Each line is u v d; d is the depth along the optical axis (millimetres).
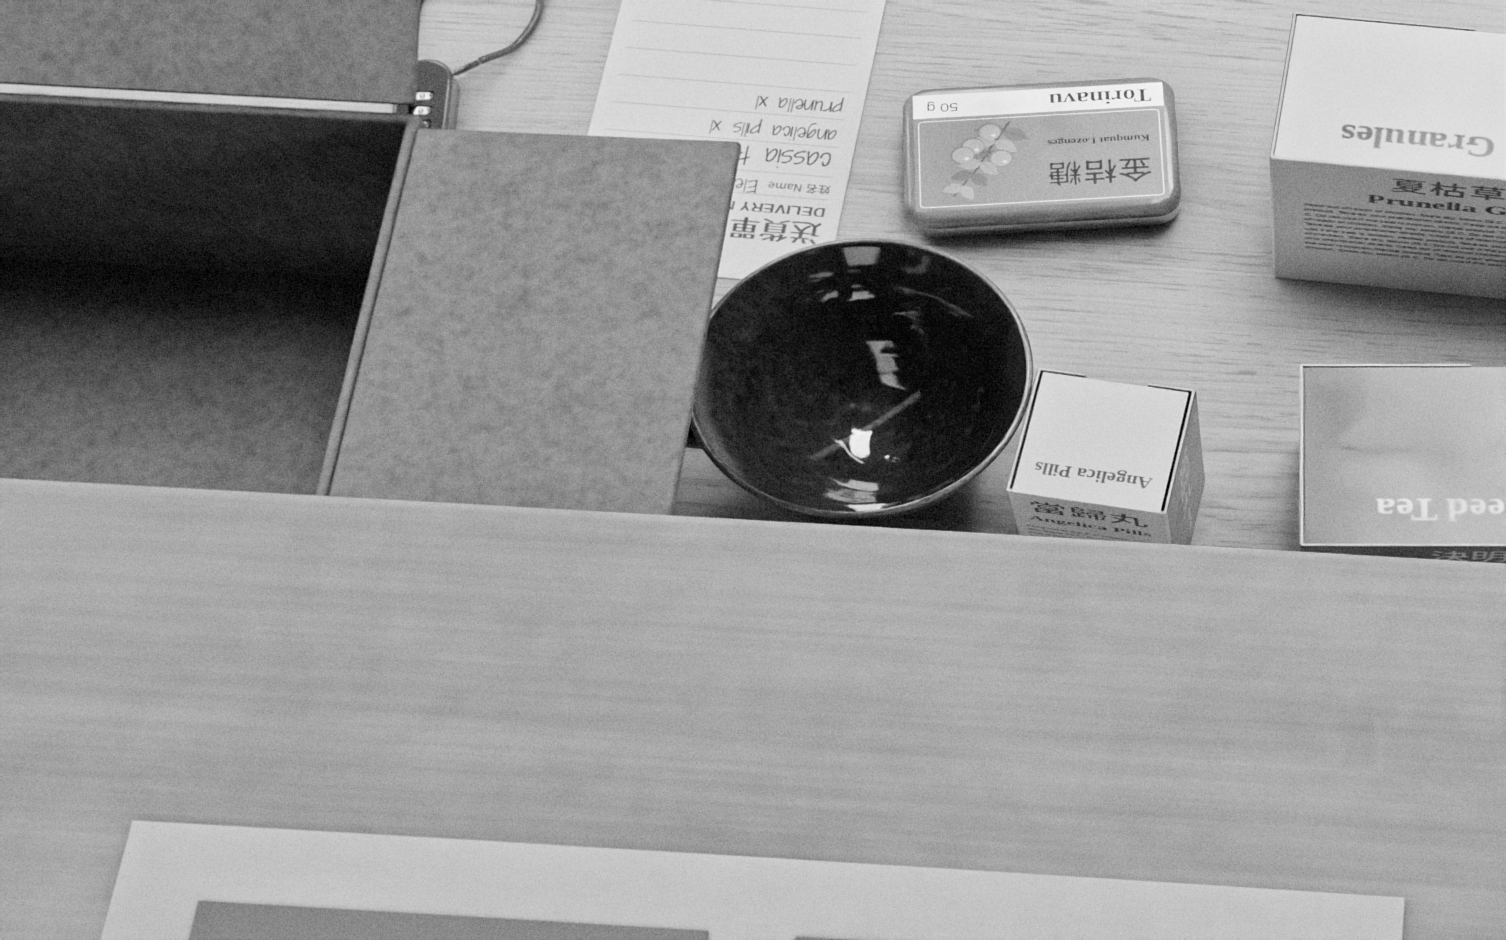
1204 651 460
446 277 964
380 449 938
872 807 450
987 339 1041
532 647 463
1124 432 990
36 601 468
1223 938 440
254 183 1046
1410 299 1110
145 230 1092
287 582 468
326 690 460
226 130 1007
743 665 461
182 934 443
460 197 977
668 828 450
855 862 447
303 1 987
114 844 450
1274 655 460
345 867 447
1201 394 1095
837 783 452
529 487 930
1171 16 1167
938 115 1125
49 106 999
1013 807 450
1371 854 446
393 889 445
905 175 1115
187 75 991
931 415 1081
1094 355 1102
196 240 1098
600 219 971
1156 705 457
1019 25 1166
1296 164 1022
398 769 454
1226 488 1078
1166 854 446
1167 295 1113
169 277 1119
